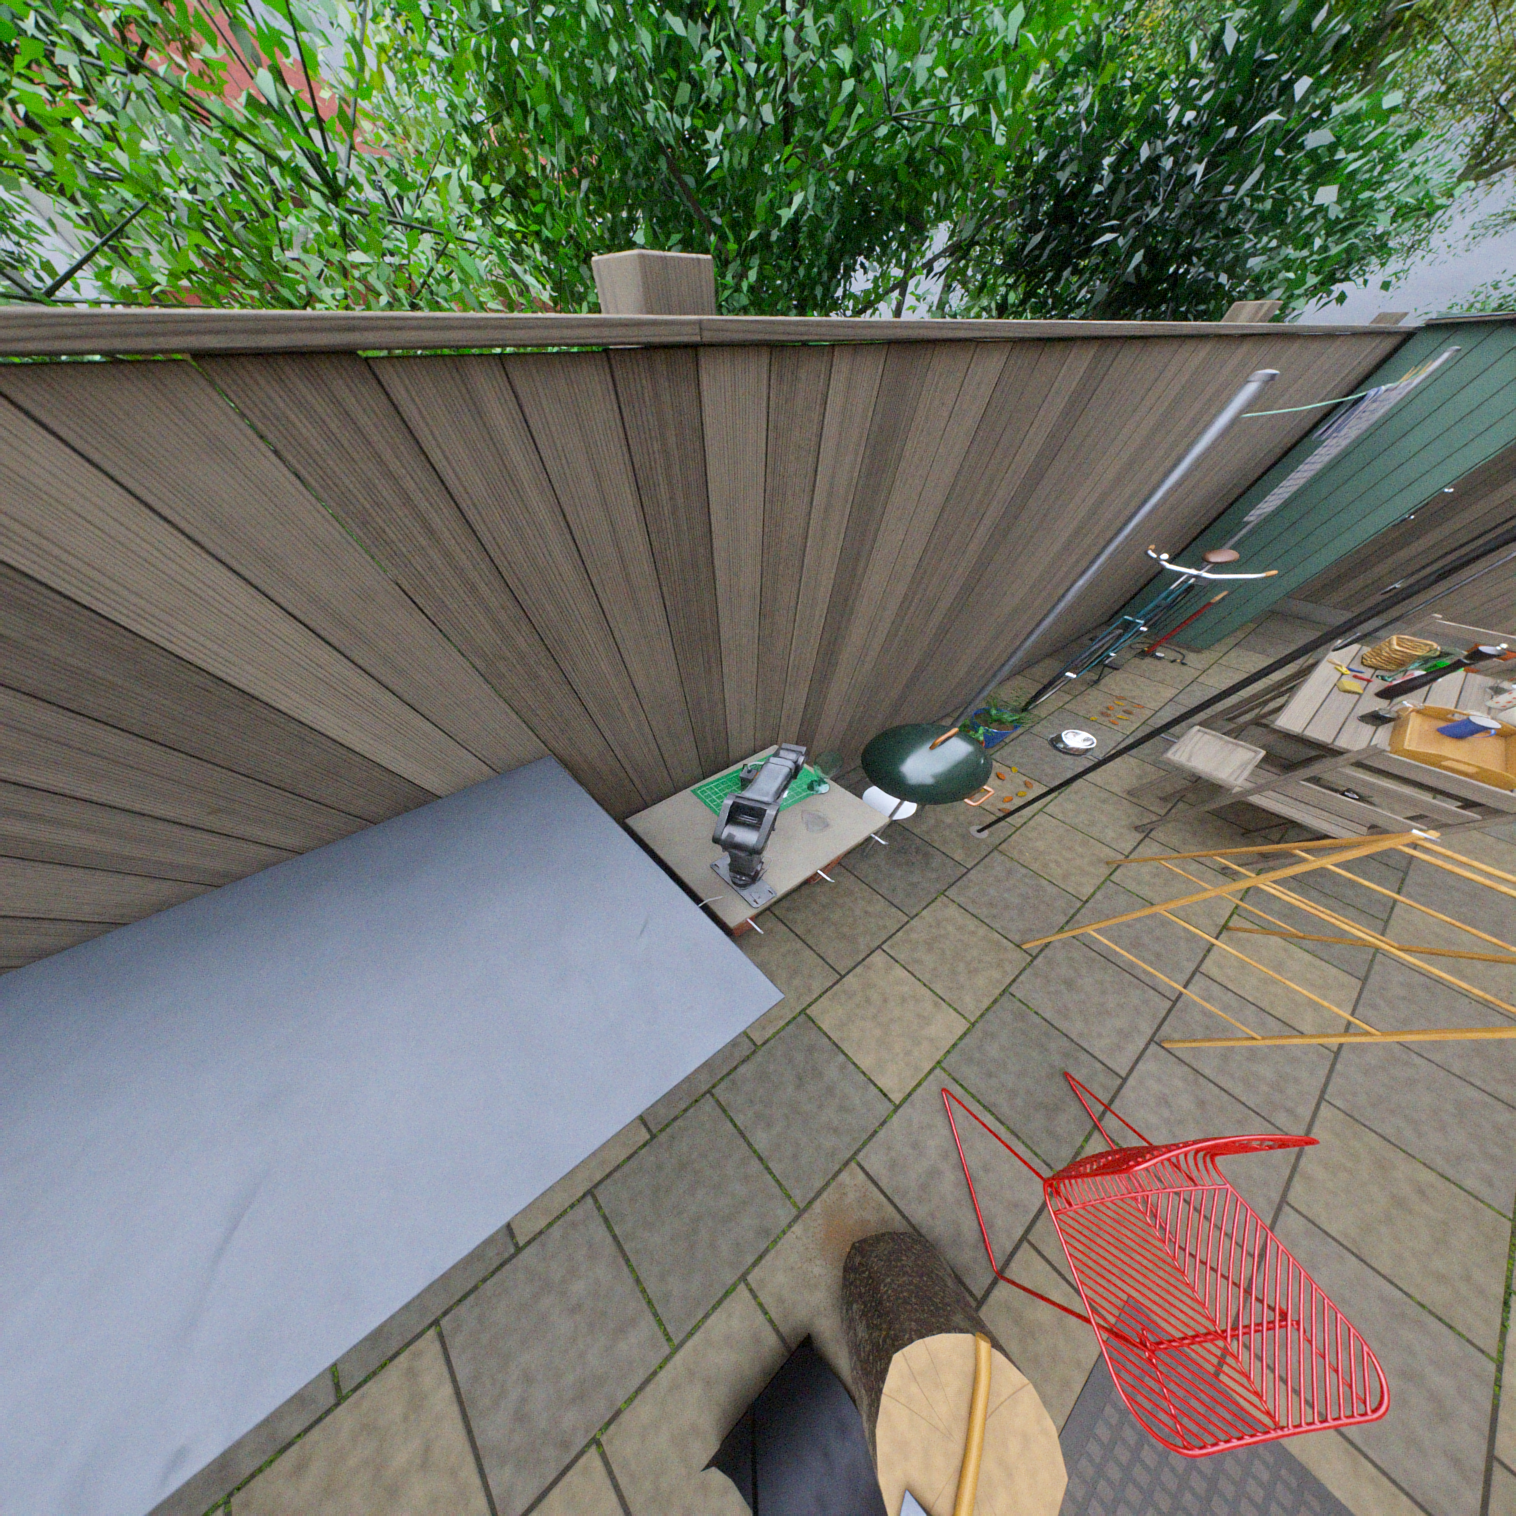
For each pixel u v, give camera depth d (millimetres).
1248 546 2518
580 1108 334
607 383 377
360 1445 883
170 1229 300
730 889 933
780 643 876
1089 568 1084
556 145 1422
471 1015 396
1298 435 2113
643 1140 1215
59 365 233
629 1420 903
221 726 414
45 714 337
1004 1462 695
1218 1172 894
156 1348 259
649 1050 361
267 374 273
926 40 1226
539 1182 303
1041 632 1283
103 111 562
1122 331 710
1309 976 1518
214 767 439
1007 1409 729
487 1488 851
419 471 351
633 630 620
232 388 270
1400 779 1396
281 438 296
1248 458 1899
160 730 389
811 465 572
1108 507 1360
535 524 433
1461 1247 1070
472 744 614
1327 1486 849
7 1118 362
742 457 505
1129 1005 1454
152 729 385
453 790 665
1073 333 648
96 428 254
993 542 1079
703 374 414
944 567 1031
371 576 388
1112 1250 1067
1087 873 1807
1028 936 1620
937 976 1521
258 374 271
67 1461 231
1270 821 1996
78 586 296
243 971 451
